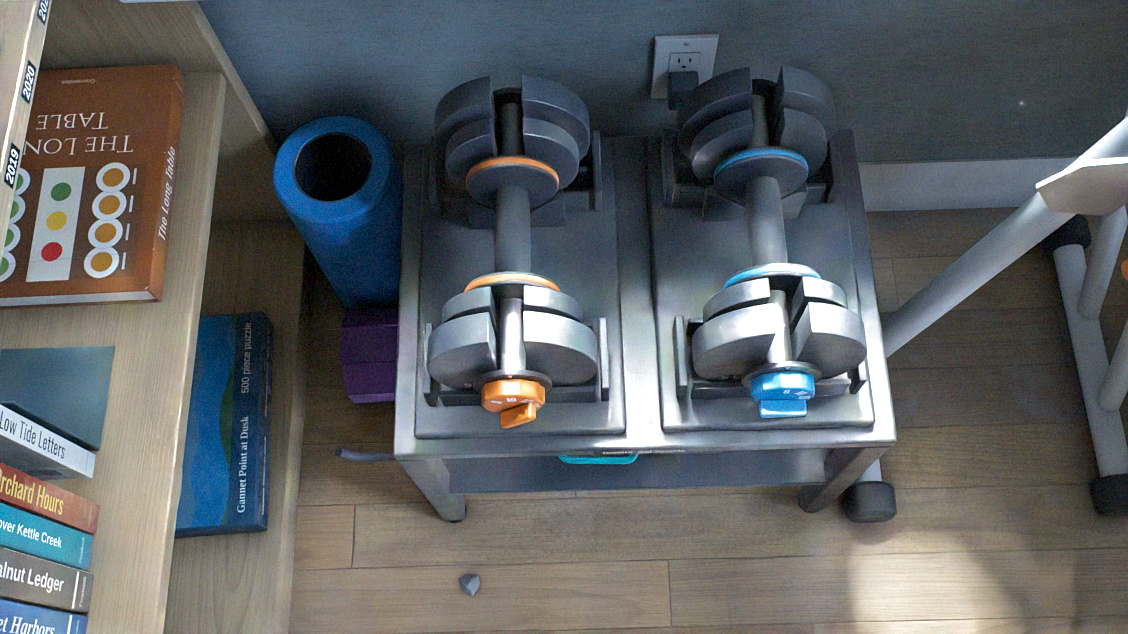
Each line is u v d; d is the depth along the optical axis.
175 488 0.938
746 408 0.998
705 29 1.111
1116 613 1.279
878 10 1.088
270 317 1.361
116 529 0.917
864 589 1.298
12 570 0.776
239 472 1.235
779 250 0.951
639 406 1.018
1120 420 1.322
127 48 1.052
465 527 1.339
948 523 1.324
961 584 1.297
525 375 0.896
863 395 0.999
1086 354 1.353
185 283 1.003
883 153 1.366
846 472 1.119
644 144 1.125
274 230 1.408
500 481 1.195
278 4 1.057
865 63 1.176
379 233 1.204
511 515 1.343
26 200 1.006
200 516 1.217
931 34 1.129
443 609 1.303
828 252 1.055
